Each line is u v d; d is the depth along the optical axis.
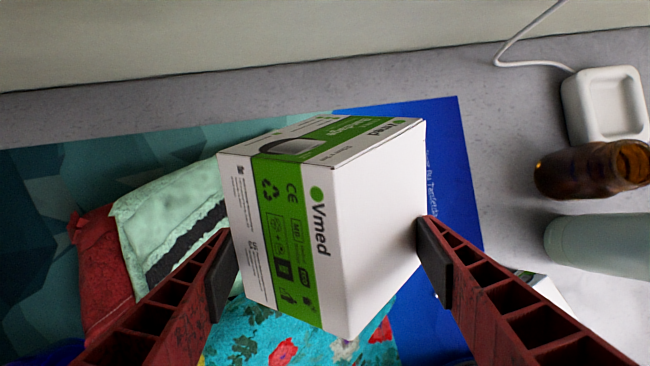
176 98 0.360
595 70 0.365
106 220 0.312
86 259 0.304
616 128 0.374
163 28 0.286
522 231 0.375
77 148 0.349
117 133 0.353
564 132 0.388
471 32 0.369
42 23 0.258
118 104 0.356
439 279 0.107
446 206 0.371
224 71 0.368
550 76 0.393
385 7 0.301
